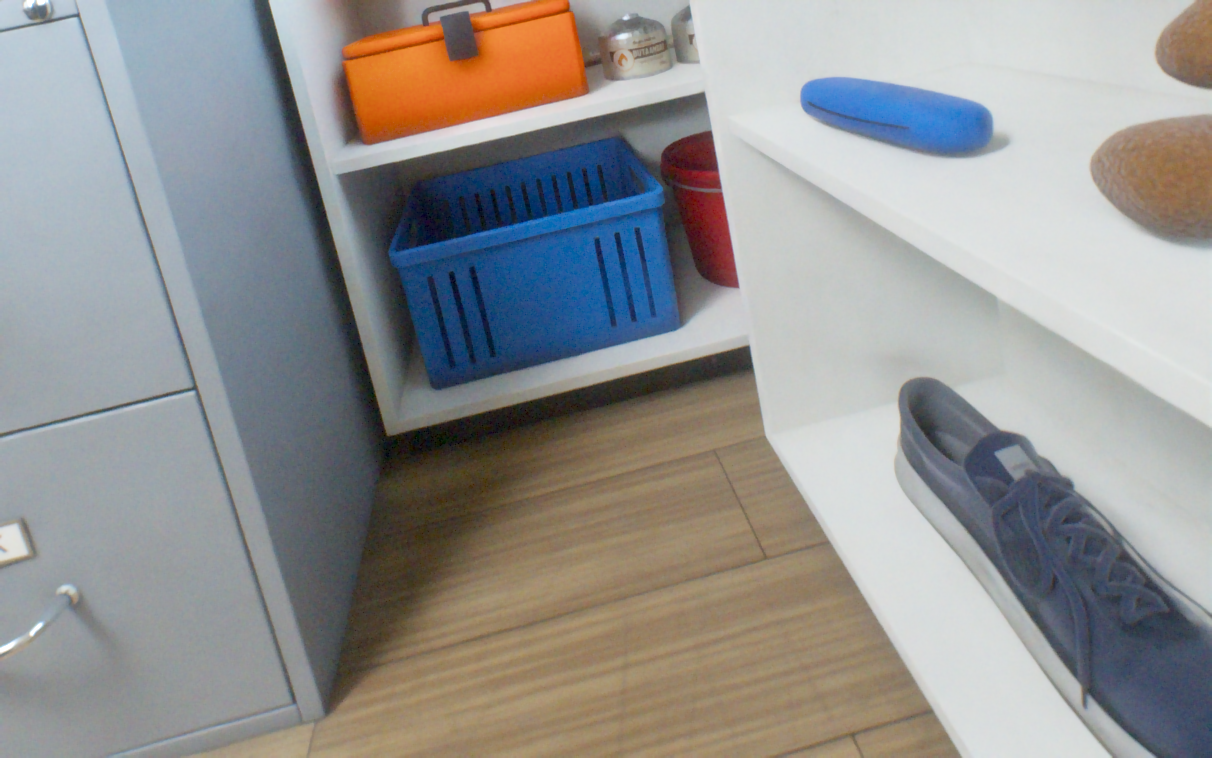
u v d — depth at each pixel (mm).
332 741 519
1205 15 270
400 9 1070
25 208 463
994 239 297
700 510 659
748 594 565
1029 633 412
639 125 1133
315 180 805
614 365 796
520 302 812
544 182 1086
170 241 475
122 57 456
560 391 791
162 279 481
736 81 586
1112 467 528
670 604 571
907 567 483
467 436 831
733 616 550
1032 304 261
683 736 474
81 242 469
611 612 575
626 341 834
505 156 1119
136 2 489
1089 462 537
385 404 772
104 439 490
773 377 629
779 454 622
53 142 459
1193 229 251
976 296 637
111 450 491
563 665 539
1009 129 422
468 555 663
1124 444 526
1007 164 371
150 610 511
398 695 543
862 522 526
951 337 641
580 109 760
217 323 503
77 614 506
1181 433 473
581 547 645
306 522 579
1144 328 223
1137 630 369
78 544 499
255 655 524
